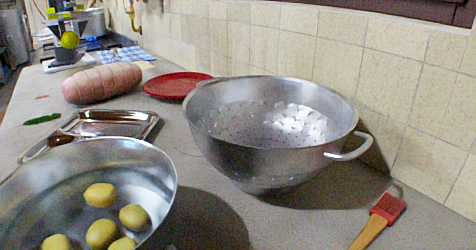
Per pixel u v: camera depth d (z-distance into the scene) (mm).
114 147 338
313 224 341
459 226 317
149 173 344
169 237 237
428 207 355
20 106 688
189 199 383
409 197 378
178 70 973
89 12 1704
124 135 544
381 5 475
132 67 751
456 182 332
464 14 361
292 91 496
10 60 4671
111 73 699
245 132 500
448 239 300
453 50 297
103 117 610
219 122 483
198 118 436
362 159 467
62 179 323
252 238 322
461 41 287
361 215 351
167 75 841
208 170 446
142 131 560
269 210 365
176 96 672
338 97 422
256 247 310
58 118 617
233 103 504
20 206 267
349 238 317
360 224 336
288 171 307
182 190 400
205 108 458
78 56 1133
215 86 473
